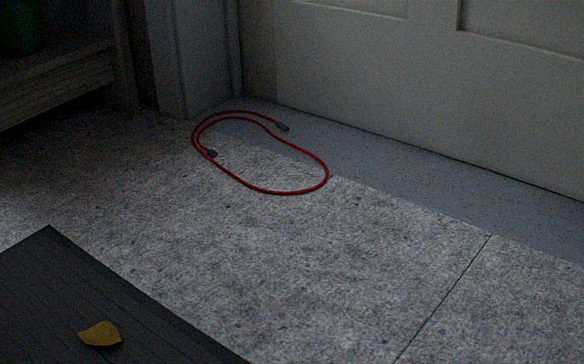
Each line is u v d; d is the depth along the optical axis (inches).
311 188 35.79
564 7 29.18
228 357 24.31
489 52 33.11
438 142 38.64
